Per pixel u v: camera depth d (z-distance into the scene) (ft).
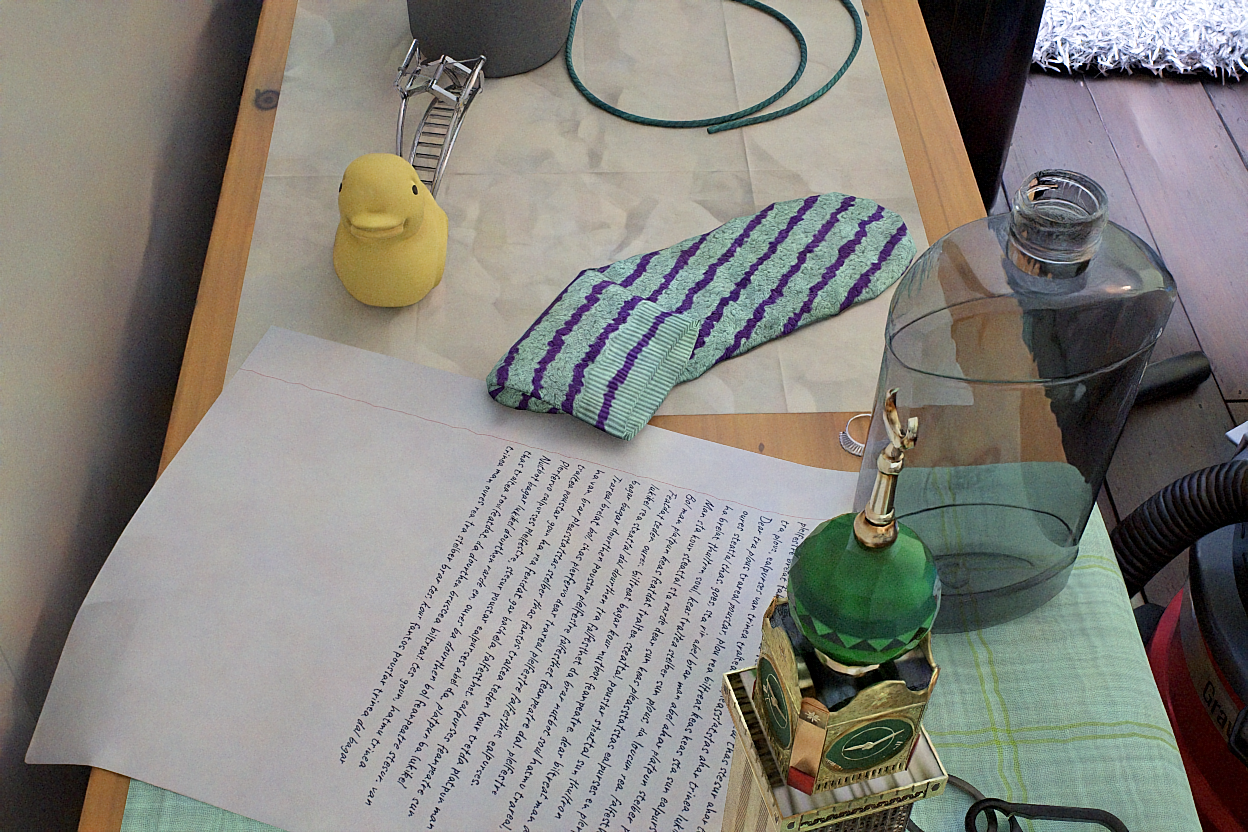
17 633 1.890
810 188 2.422
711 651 1.804
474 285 2.250
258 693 1.753
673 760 1.702
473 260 2.288
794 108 2.556
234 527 1.921
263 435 2.034
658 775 1.689
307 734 1.717
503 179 2.425
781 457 2.026
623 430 2.001
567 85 2.606
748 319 2.171
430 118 2.534
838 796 1.185
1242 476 3.039
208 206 2.970
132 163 2.443
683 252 2.271
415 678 1.768
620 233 2.338
